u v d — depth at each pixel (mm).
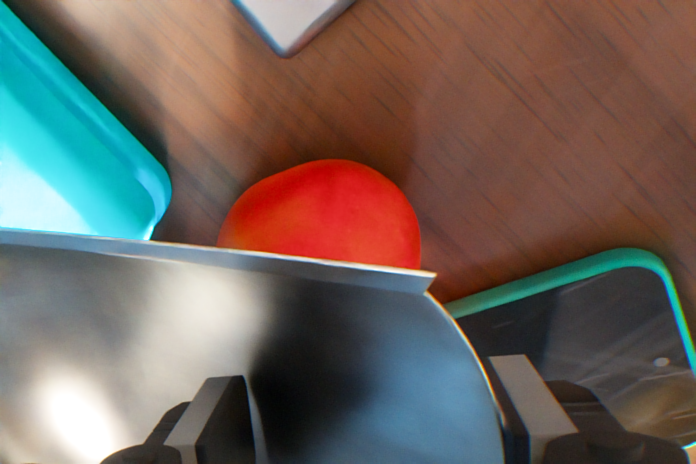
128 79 209
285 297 103
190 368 147
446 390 92
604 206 185
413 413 100
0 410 185
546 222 193
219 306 123
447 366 89
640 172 178
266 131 204
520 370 102
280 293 102
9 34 201
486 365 107
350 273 82
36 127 185
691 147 171
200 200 225
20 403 185
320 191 176
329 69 188
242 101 201
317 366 113
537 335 204
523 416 87
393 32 178
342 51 184
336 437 118
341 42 183
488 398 87
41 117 187
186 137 214
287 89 195
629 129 173
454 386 91
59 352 176
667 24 158
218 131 209
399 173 198
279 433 131
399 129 191
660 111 169
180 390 154
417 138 191
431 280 75
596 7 161
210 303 125
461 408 92
